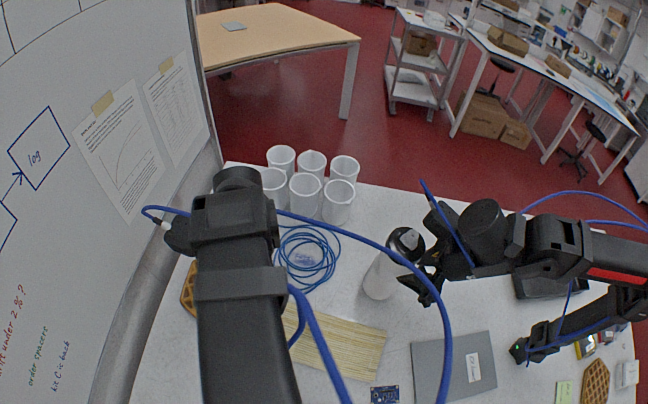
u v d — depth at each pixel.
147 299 0.488
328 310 0.540
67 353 0.227
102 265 0.332
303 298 0.146
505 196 1.831
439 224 0.349
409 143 2.118
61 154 0.233
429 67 1.983
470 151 2.144
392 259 0.413
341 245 0.644
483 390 0.406
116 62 0.292
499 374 0.434
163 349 0.440
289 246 0.632
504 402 0.386
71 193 0.260
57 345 0.211
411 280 0.397
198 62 0.520
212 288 0.148
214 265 0.165
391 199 0.747
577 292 0.530
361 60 3.150
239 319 0.137
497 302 0.554
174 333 0.468
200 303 0.143
